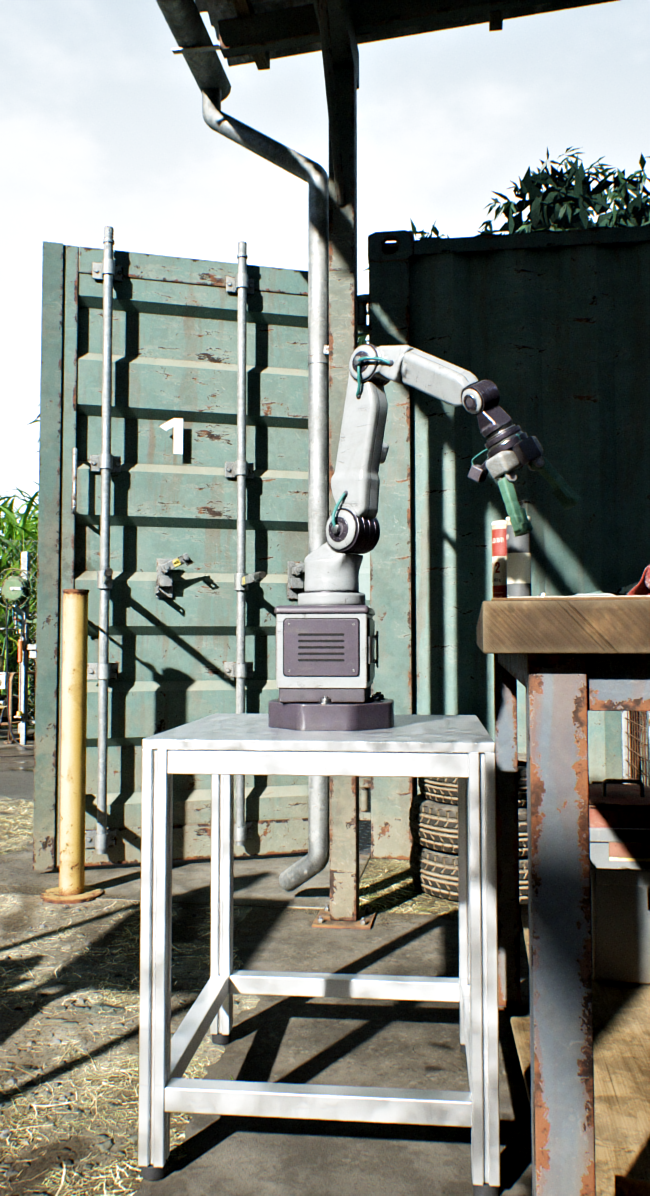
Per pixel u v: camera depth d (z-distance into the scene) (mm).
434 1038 2033
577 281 3742
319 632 1691
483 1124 1457
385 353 1709
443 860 3128
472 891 1471
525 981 2372
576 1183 823
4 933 2782
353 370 1741
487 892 1469
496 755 2230
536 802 846
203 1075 1861
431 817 3157
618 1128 1217
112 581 3592
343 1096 1476
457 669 3727
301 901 3101
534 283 3787
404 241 3843
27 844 3972
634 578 3679
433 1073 1869
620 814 2331
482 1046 1463
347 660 1683
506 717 2231
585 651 818
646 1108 1268
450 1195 1458
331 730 1669
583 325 3728
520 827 3039
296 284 3850
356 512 1729
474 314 3829
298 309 3852
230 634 3734
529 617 826
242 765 1520
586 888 835
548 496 3745
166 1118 1523
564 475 3736
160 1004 1510
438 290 3821
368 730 1679
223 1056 1946
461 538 3764
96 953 2603
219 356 3787
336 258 2974
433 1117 1460
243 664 3636
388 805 3728
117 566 3633
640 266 3727
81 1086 1822
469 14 3007
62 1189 1474
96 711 3550
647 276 3709
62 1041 2032
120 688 3588
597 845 2120
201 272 3746
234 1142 1613
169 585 3607
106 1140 1618
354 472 1739
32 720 7924
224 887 2017
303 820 3736
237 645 3648
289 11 3058
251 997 2267
